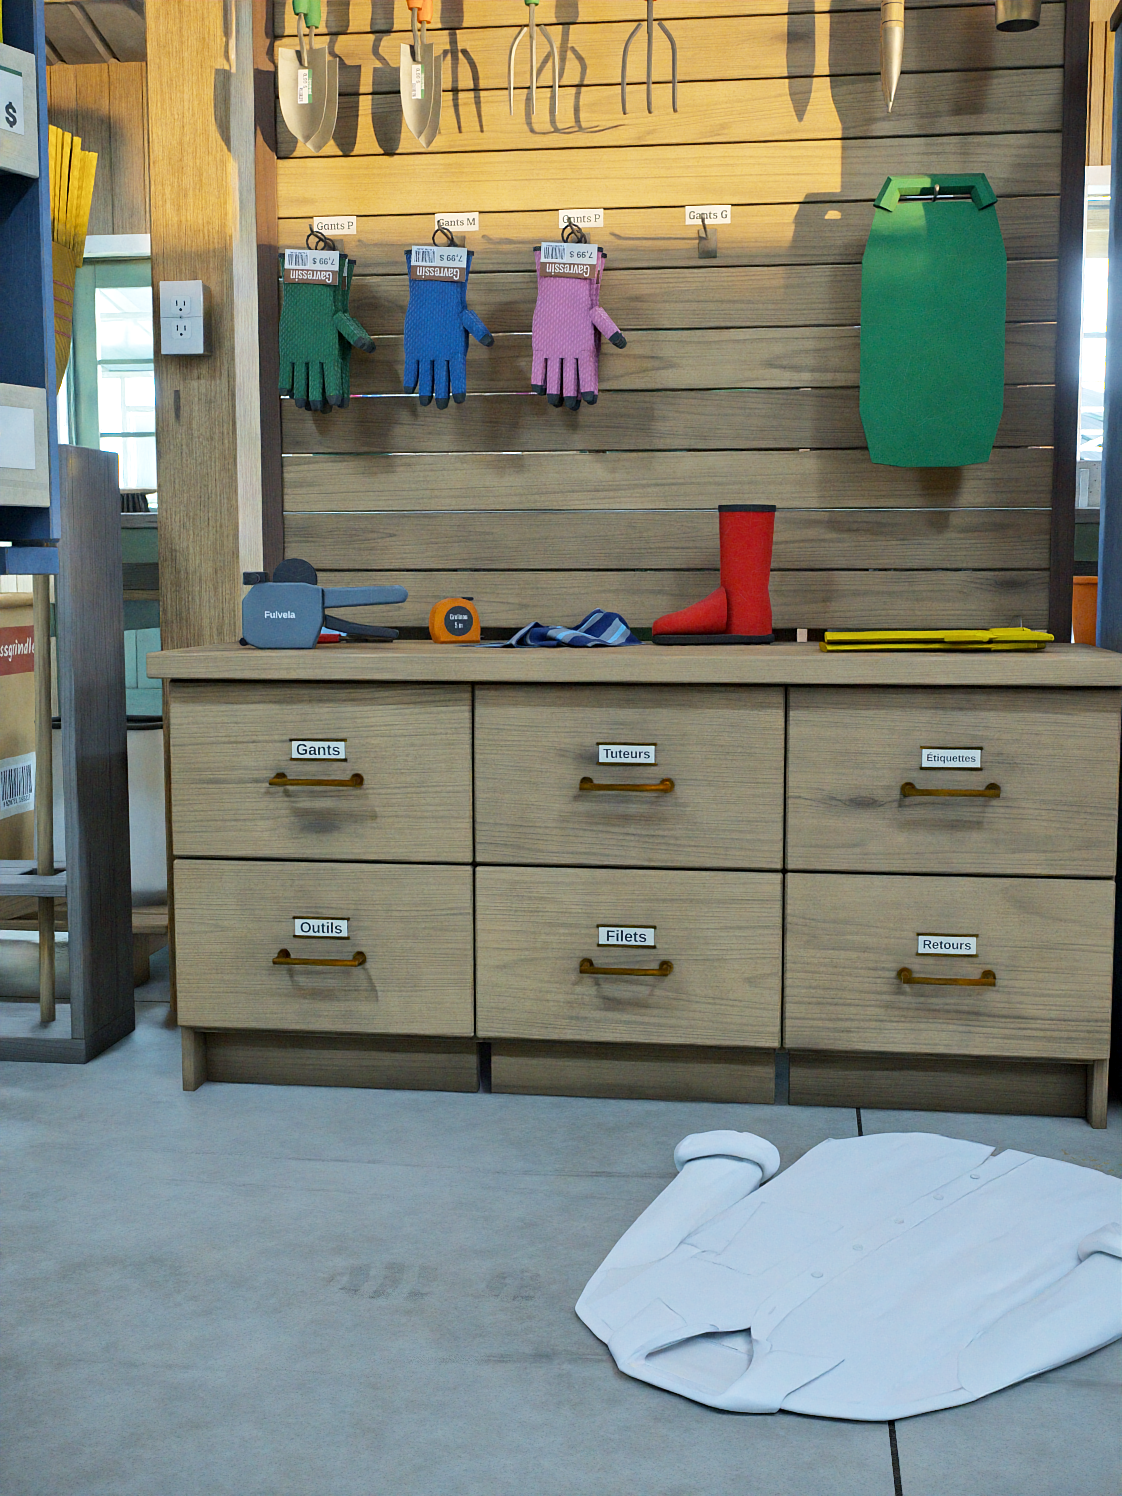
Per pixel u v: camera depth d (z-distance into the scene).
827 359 2.653
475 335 2.597
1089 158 6.421
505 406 2.728
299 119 2.603
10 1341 1.666
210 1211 2.003
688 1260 1.812
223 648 2.479
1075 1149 2.213
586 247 2.557
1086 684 2.187
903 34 2.464
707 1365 1.609
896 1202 1.972
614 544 2.728
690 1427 1.497
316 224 2.739
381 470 2.766
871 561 2.676
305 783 2.330
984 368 2.502
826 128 2.618
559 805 2.325
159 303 2.777
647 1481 1.409
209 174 2.744
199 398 2.784
